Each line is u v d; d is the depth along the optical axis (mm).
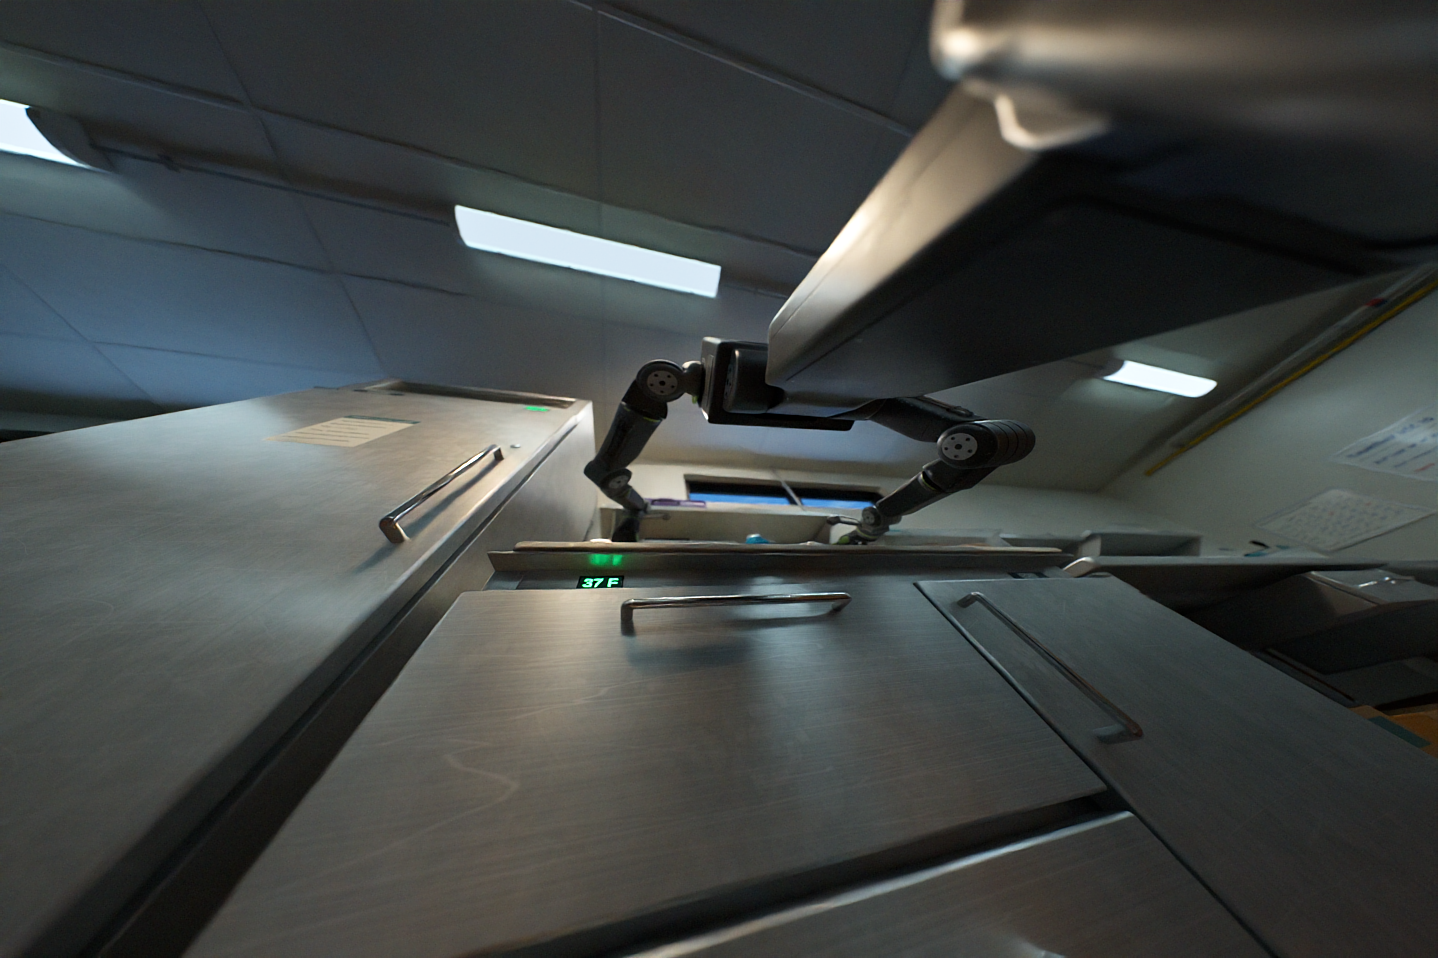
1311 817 298
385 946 168
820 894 219
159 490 435
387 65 1089
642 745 266
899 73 1258
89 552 336
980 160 109
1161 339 2316
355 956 164
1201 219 107
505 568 464
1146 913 224
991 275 139
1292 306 2270
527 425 894
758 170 1398
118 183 1186
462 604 358
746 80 1218
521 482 696
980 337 203
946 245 125
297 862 187
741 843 223
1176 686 417
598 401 2053
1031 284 144
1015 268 133
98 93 1052
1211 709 393
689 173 1375
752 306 1783
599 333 1773
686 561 517
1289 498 2571
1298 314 2326
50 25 962
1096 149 83
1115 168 90
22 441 482
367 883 184
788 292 1758
